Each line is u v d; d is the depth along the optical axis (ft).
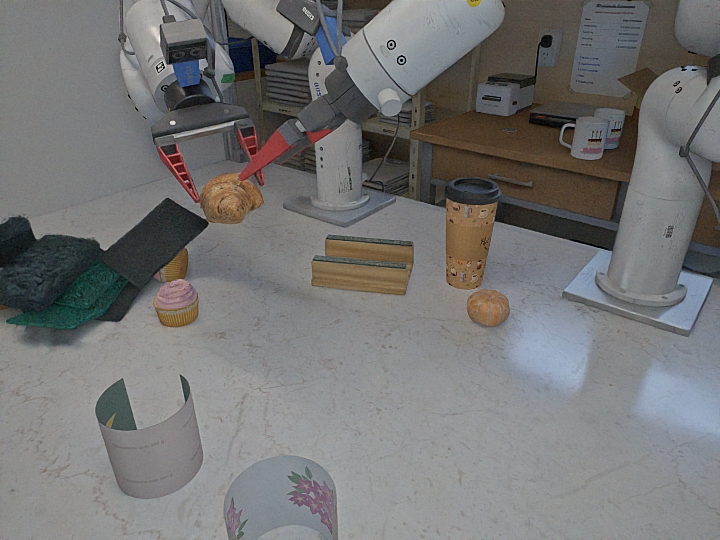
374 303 2.675
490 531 1.574
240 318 2.568
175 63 1.894
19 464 1.807
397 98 1.551
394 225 3.508
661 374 2.183
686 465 1.779
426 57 1.506
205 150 4.609
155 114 2.386
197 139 4.515
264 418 1.985
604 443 1.865
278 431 1.928
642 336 2.413
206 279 2.903
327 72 3.228
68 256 2.662
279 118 8.743
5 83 3.318
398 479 1.740
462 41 1.485
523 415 1.987
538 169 4.998
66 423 1.972
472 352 2.321
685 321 2.439
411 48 1.491
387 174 7.479
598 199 4.741
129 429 1.832
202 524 1.603
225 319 2.562
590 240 7.029
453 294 2.744
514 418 1.974
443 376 2.184
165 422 1.583
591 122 4.794
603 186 4.672
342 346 2.367
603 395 2.077
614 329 2.462
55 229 3.500
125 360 2.294
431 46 1.484
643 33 5.793
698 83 2.095
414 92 1.620
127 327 2.511
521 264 3.021
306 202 3.764
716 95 1.899
